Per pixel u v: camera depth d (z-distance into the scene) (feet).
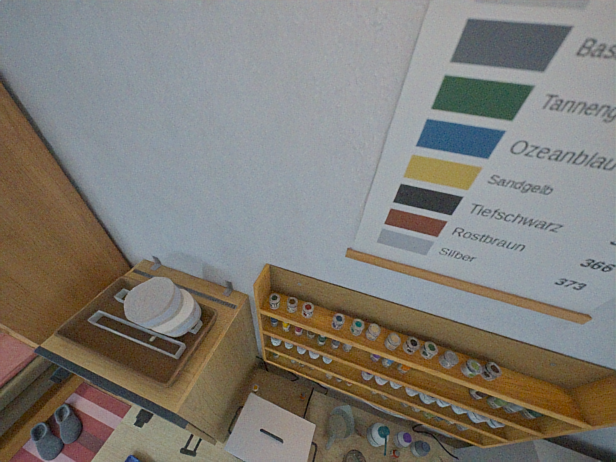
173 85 1.230
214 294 2.418
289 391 3.450
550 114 0.821
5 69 1.545
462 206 1.127
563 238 1.069
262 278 1.861
